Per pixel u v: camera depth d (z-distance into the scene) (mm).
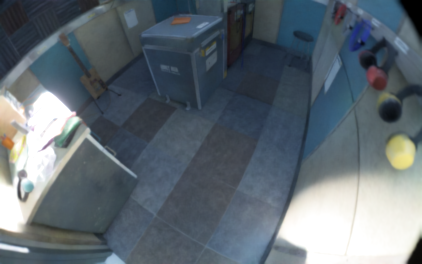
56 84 1378
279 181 1177
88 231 864
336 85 838
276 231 935
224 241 983
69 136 621
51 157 564
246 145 1386
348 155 501
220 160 1334
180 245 990
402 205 142
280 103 1622
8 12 431
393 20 188
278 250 725
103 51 1781
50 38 1043
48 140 620
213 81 1630
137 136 1548
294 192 1007
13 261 219
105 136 1592
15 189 496
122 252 959
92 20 1391
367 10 368
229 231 1019
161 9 2242
